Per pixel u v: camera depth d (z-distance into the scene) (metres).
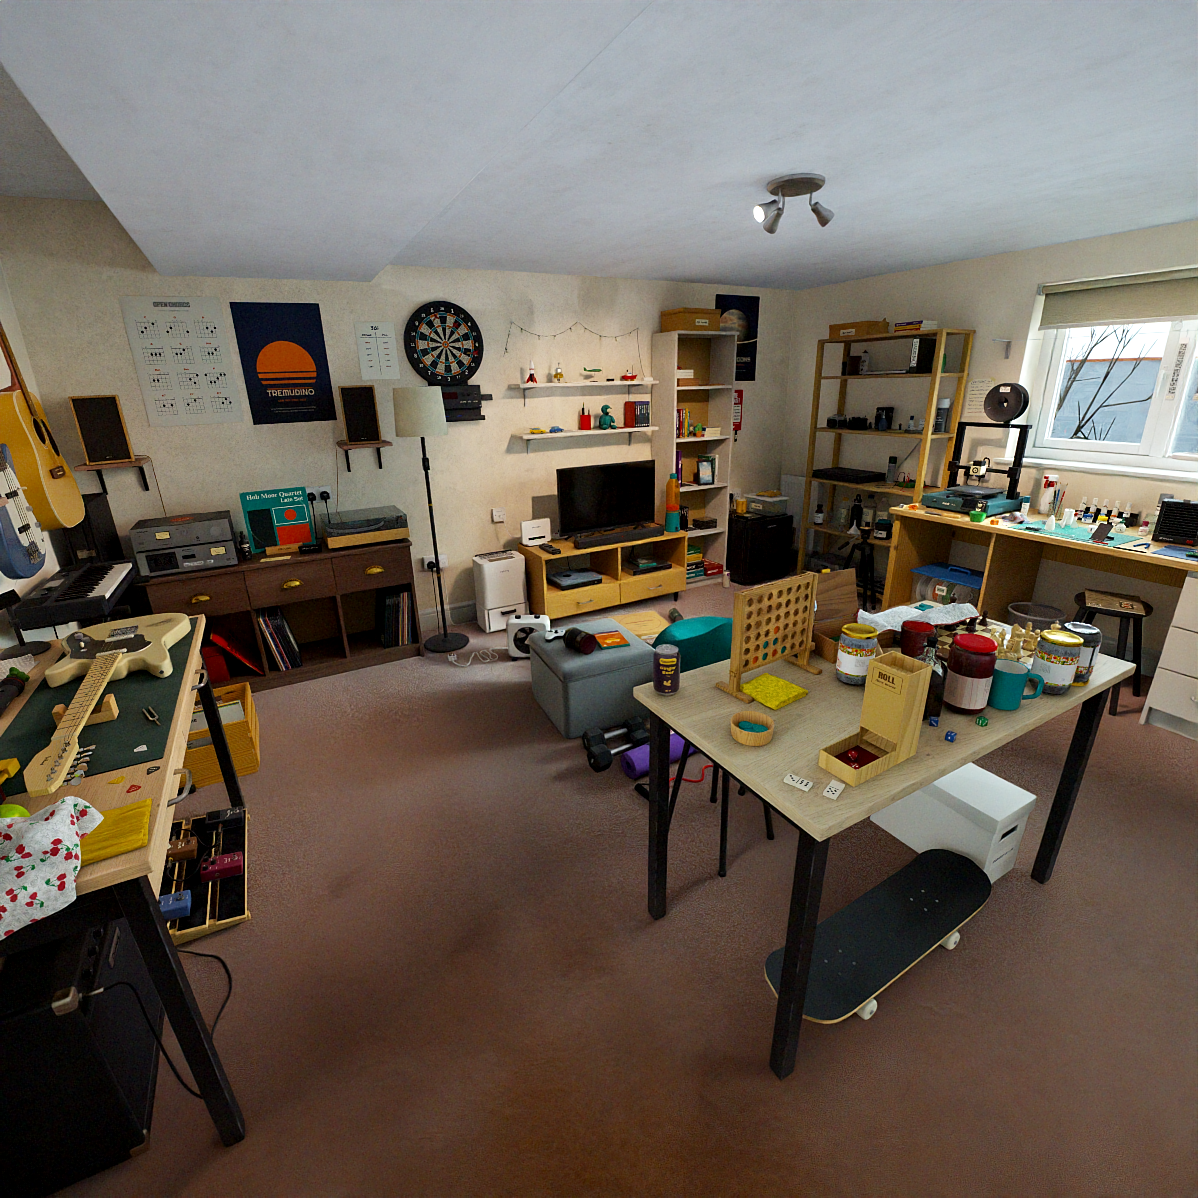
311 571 3.042
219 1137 1.216
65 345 2.646
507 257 3.115
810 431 4.230
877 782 1.114
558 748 2.560
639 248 3.004
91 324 2.669
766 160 1.837
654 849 1.628
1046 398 3.324
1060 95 1.409
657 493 4.318
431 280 3.298
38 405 2.166
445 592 3.873
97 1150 1.123
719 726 1.316
